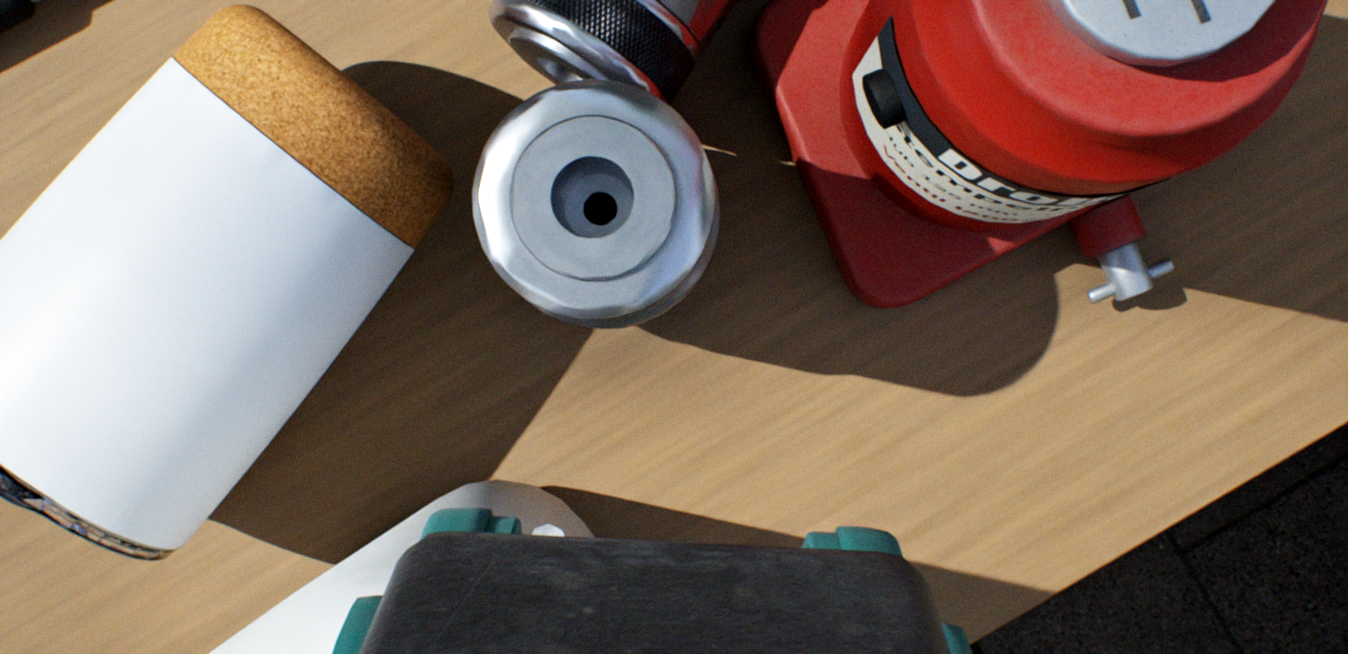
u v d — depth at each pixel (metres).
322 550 0.463
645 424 0.463
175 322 0.385
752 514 0.463
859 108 0.397
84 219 0.388
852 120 0.419
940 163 0.347
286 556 0.463
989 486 0.463
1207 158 0.297
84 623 0.463
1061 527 0.463
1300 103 0.464
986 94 0.294
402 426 0.463
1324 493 1.222
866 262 0.441
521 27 0.415
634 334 0.463
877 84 0.339
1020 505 0.463
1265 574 1.221
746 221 0.464
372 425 0.463
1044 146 0.295
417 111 0.464
